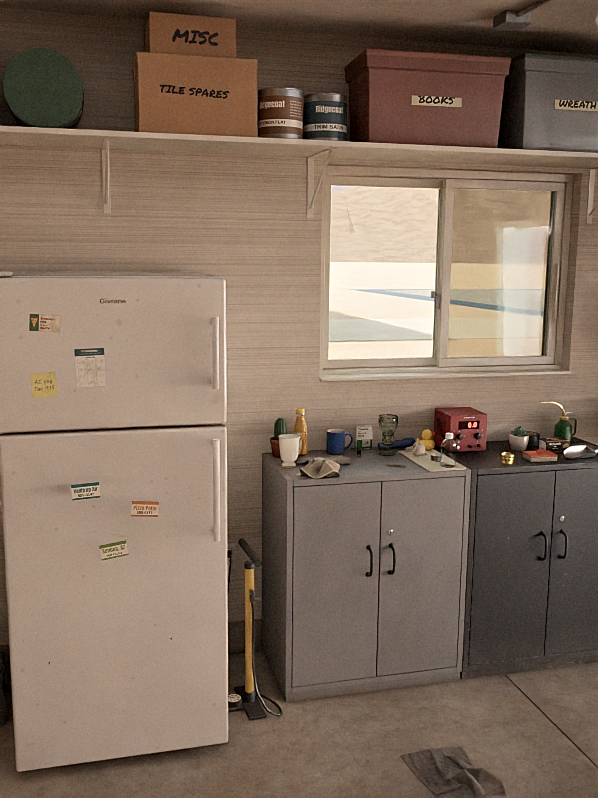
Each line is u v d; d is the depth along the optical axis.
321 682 3.267
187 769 2.823
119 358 2.588
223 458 2.727
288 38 3.265
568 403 3.859
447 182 3.603
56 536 2.632
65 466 2.602
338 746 2.964
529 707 3.232
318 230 3.424
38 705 2.709
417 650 3.352
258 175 3.325
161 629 2.772
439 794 2.701
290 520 3.120
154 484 2.683
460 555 3.329
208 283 2.619
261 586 3.624
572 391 3.854
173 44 2.884
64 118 2.795
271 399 3.494
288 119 3.037
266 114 3.043
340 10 2.985
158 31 2.866
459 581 3.348
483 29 3.218
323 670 3.260
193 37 2.894
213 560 2.777
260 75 3.262
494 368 3.801
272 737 3.015
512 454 3.399
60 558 2.647
